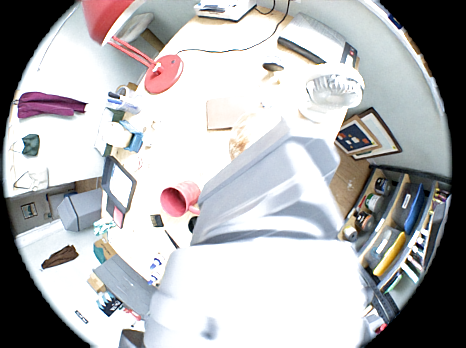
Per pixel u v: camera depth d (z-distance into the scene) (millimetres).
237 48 343
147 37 663
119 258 1156
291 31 256
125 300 714
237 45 341
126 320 585
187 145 402
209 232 57
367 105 454
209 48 358
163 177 428
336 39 224
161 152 421
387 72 180
